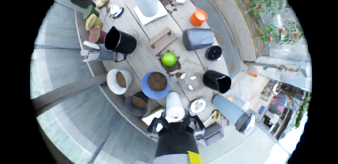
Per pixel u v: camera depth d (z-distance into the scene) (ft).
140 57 0.921
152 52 0.873
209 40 0.663
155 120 0.538
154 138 1.064
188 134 0.307
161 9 0.686
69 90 0.230
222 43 3.280
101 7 0.509
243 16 1.737
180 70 1.009
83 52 0.401
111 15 0.602
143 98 0.850
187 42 0.698
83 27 0.487
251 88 4.528
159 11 0.695
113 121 0.956
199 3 2.509
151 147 1.283
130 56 0.904
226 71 1.056
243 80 4.139
